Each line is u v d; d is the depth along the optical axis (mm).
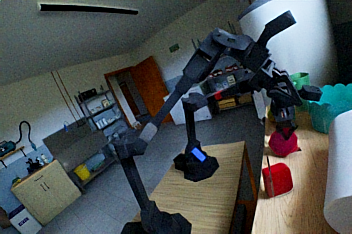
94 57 3390
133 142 333
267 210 309
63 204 2220
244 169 1618
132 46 4035
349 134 241
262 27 760
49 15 1312
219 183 667
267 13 696
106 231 1494
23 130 2233
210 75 3300
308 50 669
